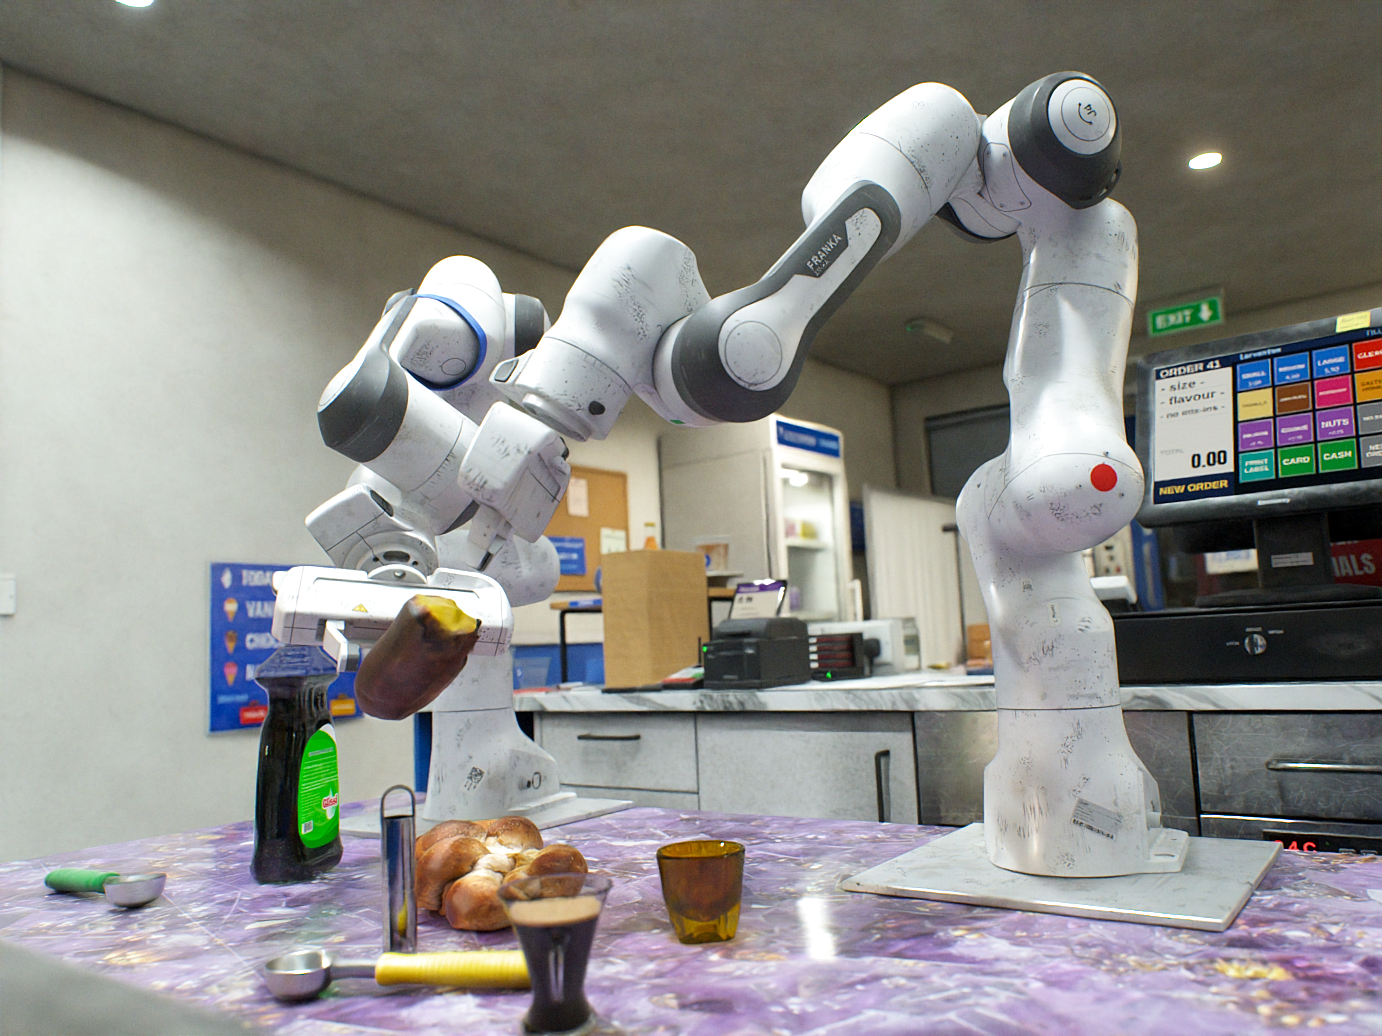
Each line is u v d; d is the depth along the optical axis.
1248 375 1.478
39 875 1.172
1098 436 0.878
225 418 3.129
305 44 2.720
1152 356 1.582
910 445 6.611
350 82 2.908
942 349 5.936
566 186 3.624
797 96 3.100
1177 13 2.772
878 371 6.359
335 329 3.466
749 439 4.444
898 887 0.887
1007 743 0.950
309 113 3.061
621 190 3.677
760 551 4.376
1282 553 1.461
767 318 0.805
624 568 2.203
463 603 0.932
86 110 2.900
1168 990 0.630
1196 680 1.416
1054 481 0.870
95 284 2.871
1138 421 1.549
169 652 2.927
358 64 2.823
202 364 3.090
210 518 3.061
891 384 6.703
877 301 5.031
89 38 2.649
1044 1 2.690
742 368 0.792
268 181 3.326
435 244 3.844
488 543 0.834
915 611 5.239
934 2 2.671
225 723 3.025
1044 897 0.827
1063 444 0.878
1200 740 1.361
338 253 3.506
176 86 2.886
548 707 2.068
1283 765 1.263
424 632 0.791
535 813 1.390
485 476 0.763
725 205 3.845
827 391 6.066
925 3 2.674
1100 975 0.663
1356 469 1.338
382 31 2.680
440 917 0.894
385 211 3.679
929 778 1.589
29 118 2.780
